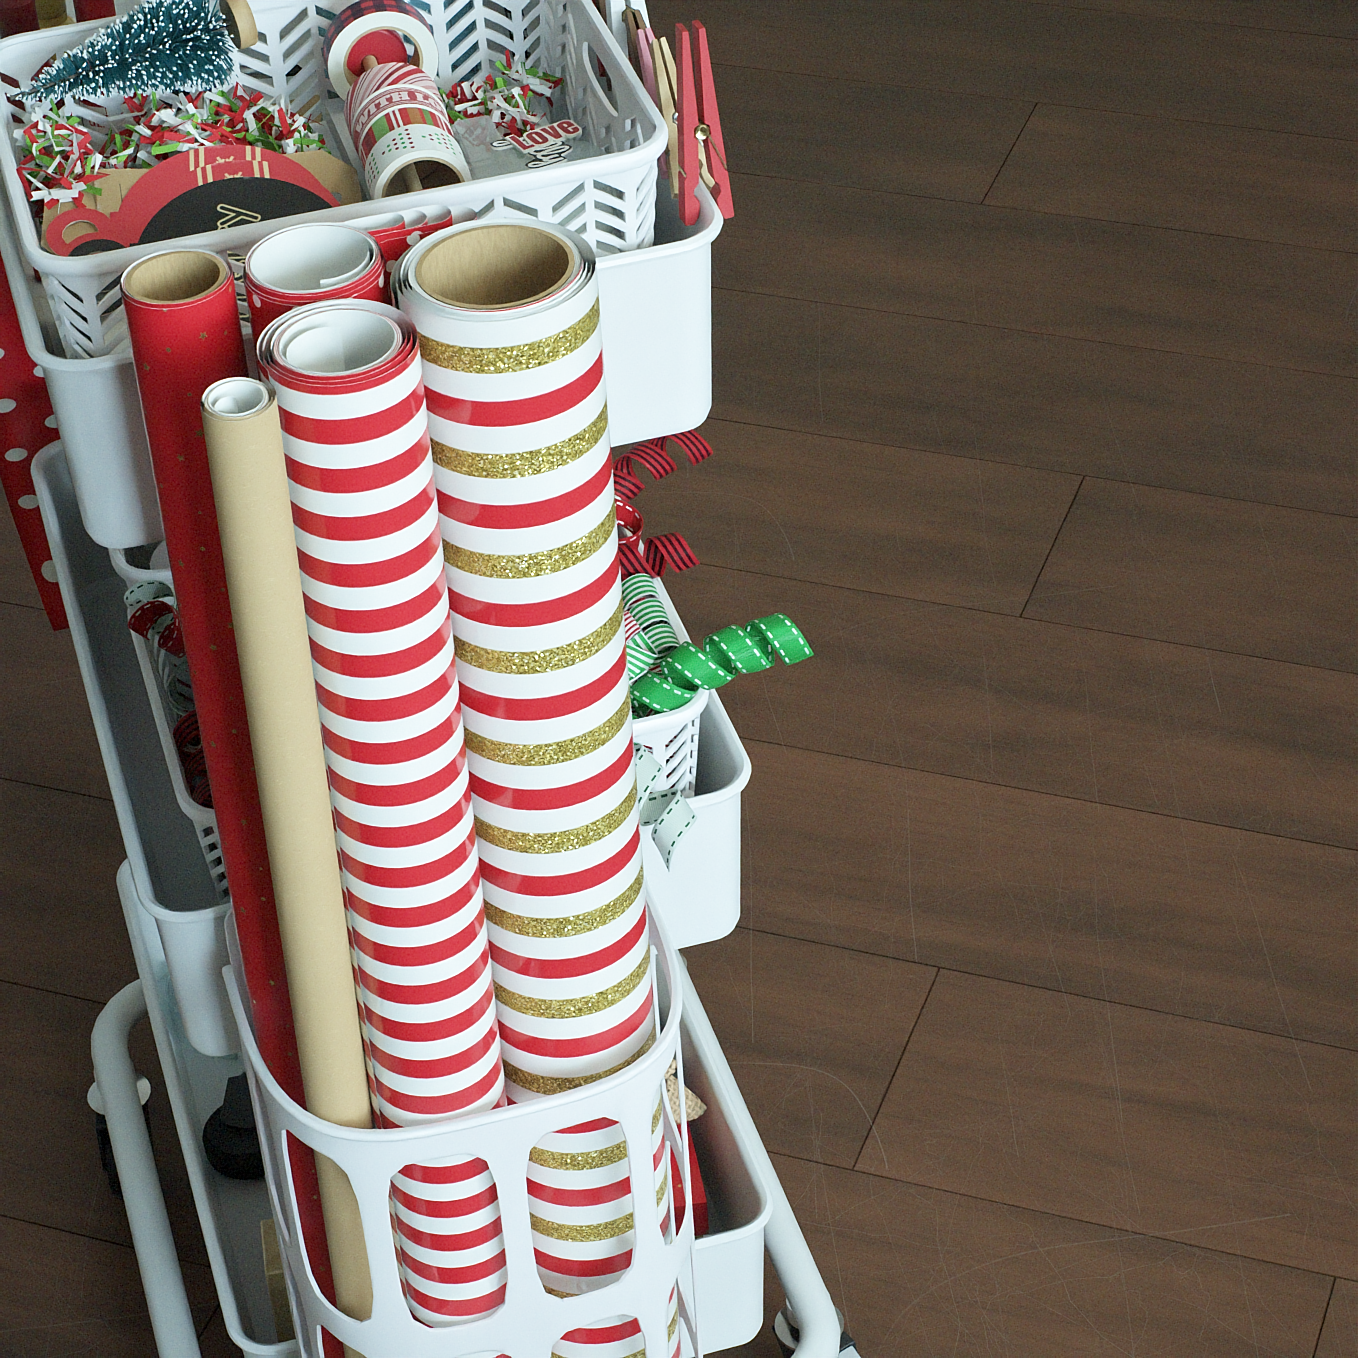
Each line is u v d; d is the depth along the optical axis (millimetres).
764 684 2398
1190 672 2379
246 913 1422
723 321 2774
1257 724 2330
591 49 1521
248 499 1197
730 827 1563
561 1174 1488
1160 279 2784
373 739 1286
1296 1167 2007
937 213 2888
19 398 1804
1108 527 2519
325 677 1277
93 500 1368
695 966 2175
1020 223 2867
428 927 1348
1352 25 3106
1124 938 2171
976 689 2379
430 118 1393
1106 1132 2039
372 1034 1399
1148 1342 1910
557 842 1366
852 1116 2062
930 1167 2025
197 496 1284
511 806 1357
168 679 1604
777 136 3008
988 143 2976
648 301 1376
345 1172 1423
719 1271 1740
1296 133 2958
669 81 1407
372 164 1377
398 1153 1412
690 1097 1811
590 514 1281
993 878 2223
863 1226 1992
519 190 1333
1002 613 2445
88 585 1849
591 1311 1500
